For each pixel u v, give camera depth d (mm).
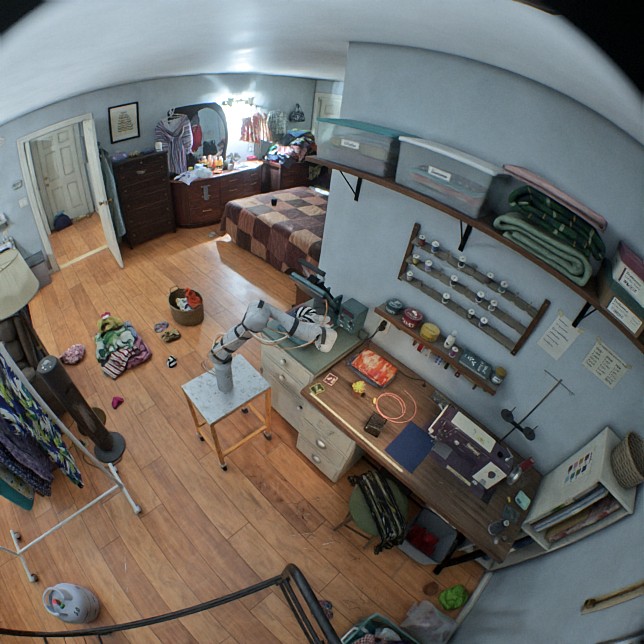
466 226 1169
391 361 1864
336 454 1784
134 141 3307
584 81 278
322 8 498
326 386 1704
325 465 1977
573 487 978
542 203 685
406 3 341
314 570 1706
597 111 418
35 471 947
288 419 2297
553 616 719
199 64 1964
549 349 1122
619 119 326
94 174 2940
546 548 1153
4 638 895
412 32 581
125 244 4154
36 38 239
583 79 271
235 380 1817
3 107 896
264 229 3548
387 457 1444
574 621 568
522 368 1278
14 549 1429
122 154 3204
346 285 1911
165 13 446
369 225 1552
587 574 725
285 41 1070
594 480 837
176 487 1991
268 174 5045
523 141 765
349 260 1787
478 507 1274
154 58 1248
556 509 1071
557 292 985
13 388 928
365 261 1704
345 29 722
